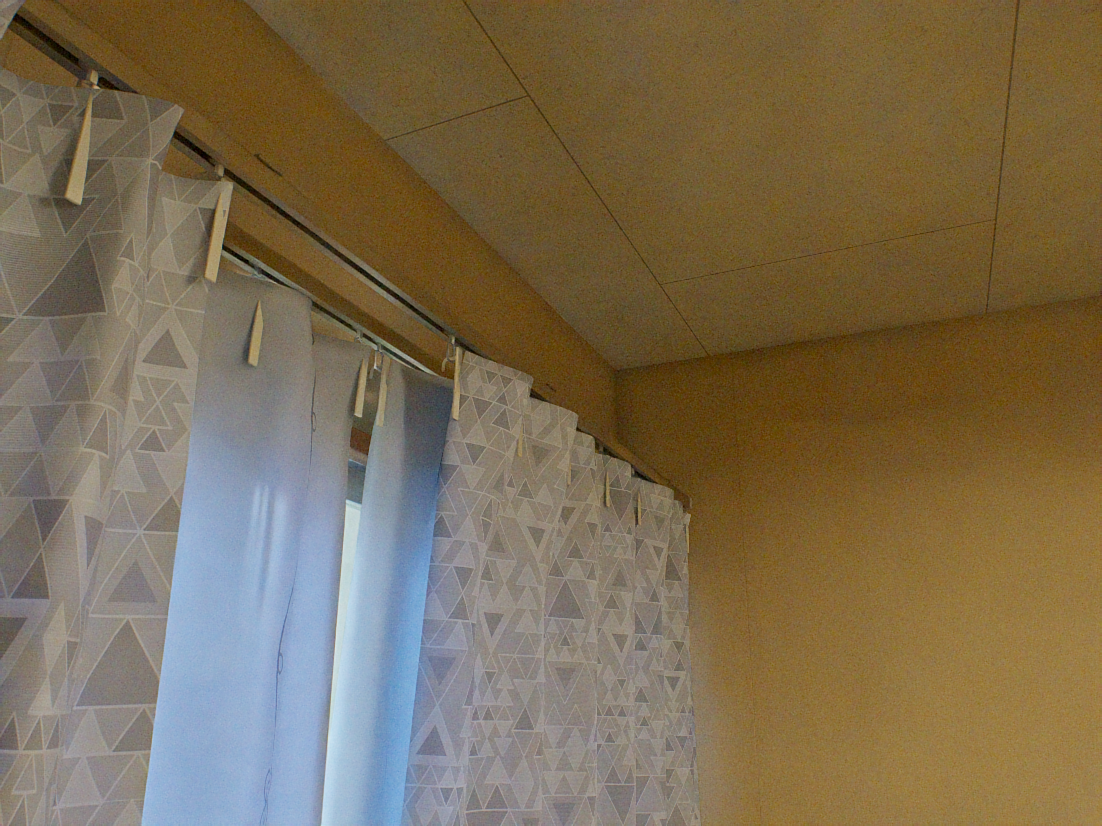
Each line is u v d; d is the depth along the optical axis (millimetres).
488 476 712
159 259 474
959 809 1137
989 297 1269
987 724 1153
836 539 1313
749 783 1259
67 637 340
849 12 746
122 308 383
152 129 416
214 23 705
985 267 1181
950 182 988
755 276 1216
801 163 957
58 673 335
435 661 649
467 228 1087
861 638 1254
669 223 1083
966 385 1300
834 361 1401
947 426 1293
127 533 429
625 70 819
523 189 1015
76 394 369
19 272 393
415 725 634
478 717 731
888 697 1215
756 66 811
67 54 428
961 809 1136
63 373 375
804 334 1408
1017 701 1146
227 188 492
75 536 349
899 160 949
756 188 1006
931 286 1238
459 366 730
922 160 949
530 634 772
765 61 805
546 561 807
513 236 1120
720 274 1212
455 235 1054
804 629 1292
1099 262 1163
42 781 325
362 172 880
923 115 876
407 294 665
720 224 1084
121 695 408
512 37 780
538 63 812
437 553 678
